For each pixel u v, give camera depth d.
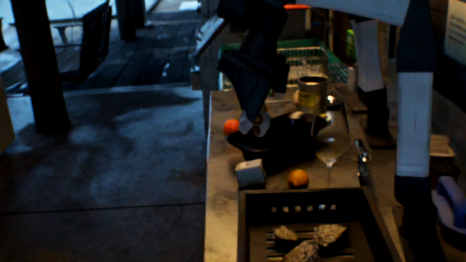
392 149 1.284
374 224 0.872
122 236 2.458
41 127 3.820
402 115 0.817
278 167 1.227
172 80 5.012
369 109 1.312
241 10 0.840
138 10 7.904
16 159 3.412
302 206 0.984
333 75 2.293
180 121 3.911
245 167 1.122
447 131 1.339
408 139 0.829
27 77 3.675
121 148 3.483
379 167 1.194
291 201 0.981
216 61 3.006
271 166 1.234
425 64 0.750
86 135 3.754
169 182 2.966
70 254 2.338
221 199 1.098
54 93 3.765
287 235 0.910
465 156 1.220
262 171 1.119
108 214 2.662
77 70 4.564
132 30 7.160
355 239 0.921
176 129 3.757
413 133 0.822
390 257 0.773
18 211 2.741
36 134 3.838
